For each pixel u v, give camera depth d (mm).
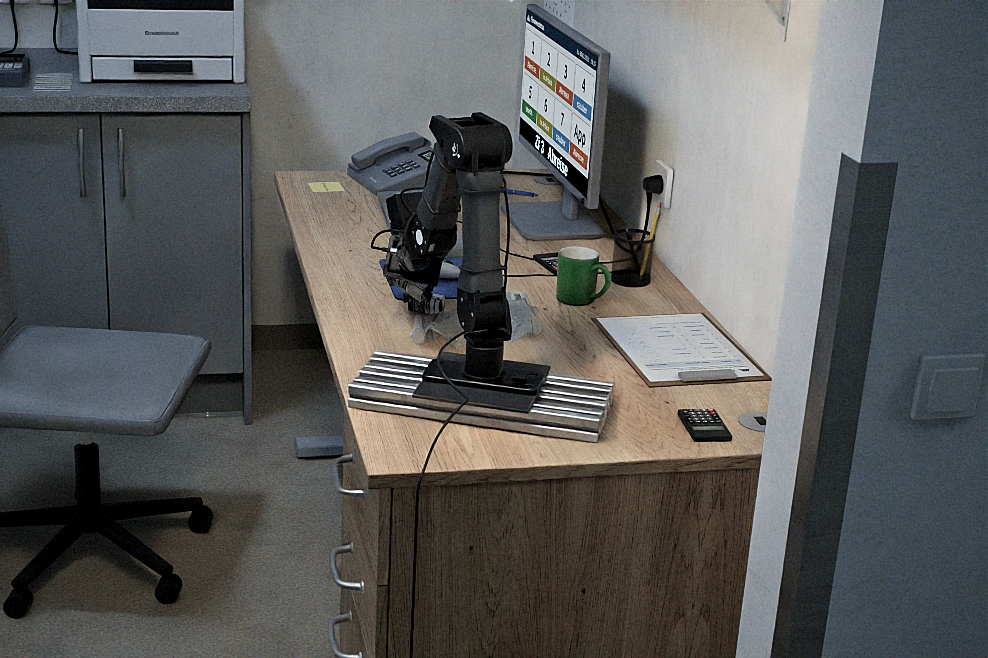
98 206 3759
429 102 4374
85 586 3285
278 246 4437
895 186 1681
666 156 3170
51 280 3803
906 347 1762
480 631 2395
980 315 1768
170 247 3838
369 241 3226
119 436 3962
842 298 1718
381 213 3412
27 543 3438
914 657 1939
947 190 1697
